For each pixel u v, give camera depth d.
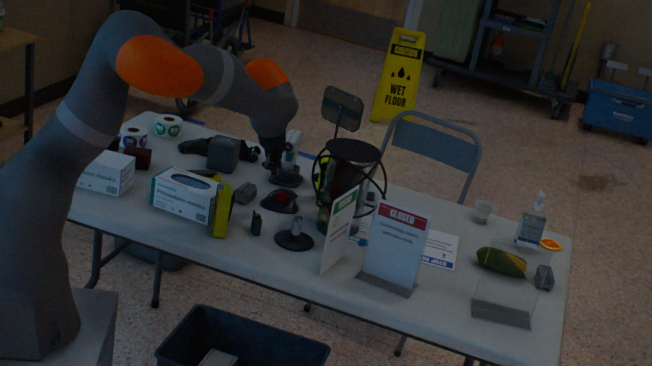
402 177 4.647
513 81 6.132
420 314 2.023
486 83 6.686
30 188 1.776
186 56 1.757
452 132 5.477
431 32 6.826
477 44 6.101
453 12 6.115
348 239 2.303
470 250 2.378
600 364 3.308
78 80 1.770
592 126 6.143
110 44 1.726
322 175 2.451
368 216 2.456
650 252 4.340
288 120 2.049
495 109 6.101
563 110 6.383
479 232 2.495
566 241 2.548
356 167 2.188
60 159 1.844
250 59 6.129
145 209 2.251
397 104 5.353
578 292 3.809
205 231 2.201
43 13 4.424
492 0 5.957
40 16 4.406
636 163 5.569
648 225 4.657
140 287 3.211
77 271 3.234
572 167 5.282
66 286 1.966
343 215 2.101
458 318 2.038
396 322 2.006
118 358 2.811
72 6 4.657
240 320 2.805
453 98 6.162
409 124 3.292
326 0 7.027
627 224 4.617
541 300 2.193
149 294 3.179
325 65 6.338
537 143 5.581
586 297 3.780
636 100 5.964
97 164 2.258
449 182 4.703
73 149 1.779
